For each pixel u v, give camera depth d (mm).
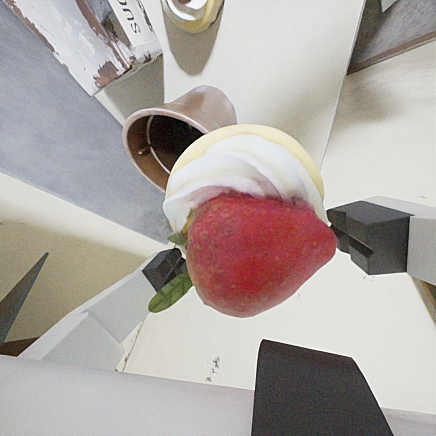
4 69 177
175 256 64
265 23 146
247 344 244
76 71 153
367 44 584
